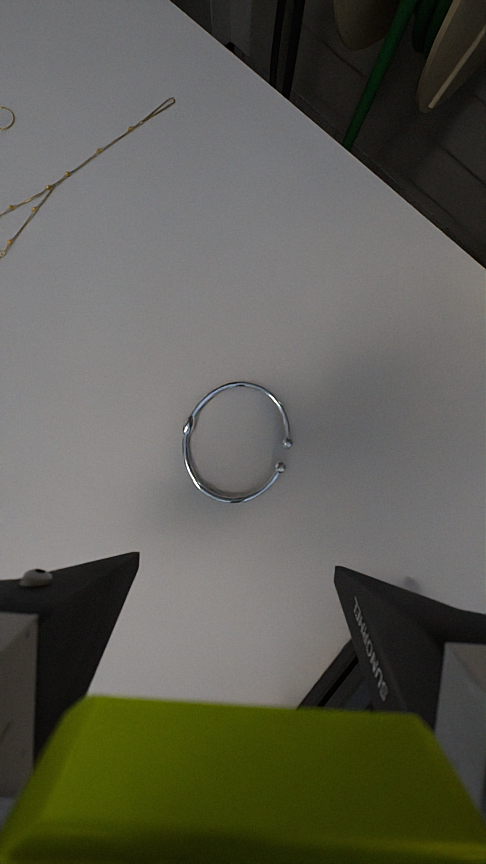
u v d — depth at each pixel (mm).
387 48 453
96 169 243
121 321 230
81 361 224
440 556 221
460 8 352
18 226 234
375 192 254
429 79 434
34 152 242
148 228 240
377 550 220
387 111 863
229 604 210
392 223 252
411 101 804
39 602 63
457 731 52
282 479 222
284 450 225
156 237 239
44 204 237
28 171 240
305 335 236
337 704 181
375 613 83
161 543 212
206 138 252
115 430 220
